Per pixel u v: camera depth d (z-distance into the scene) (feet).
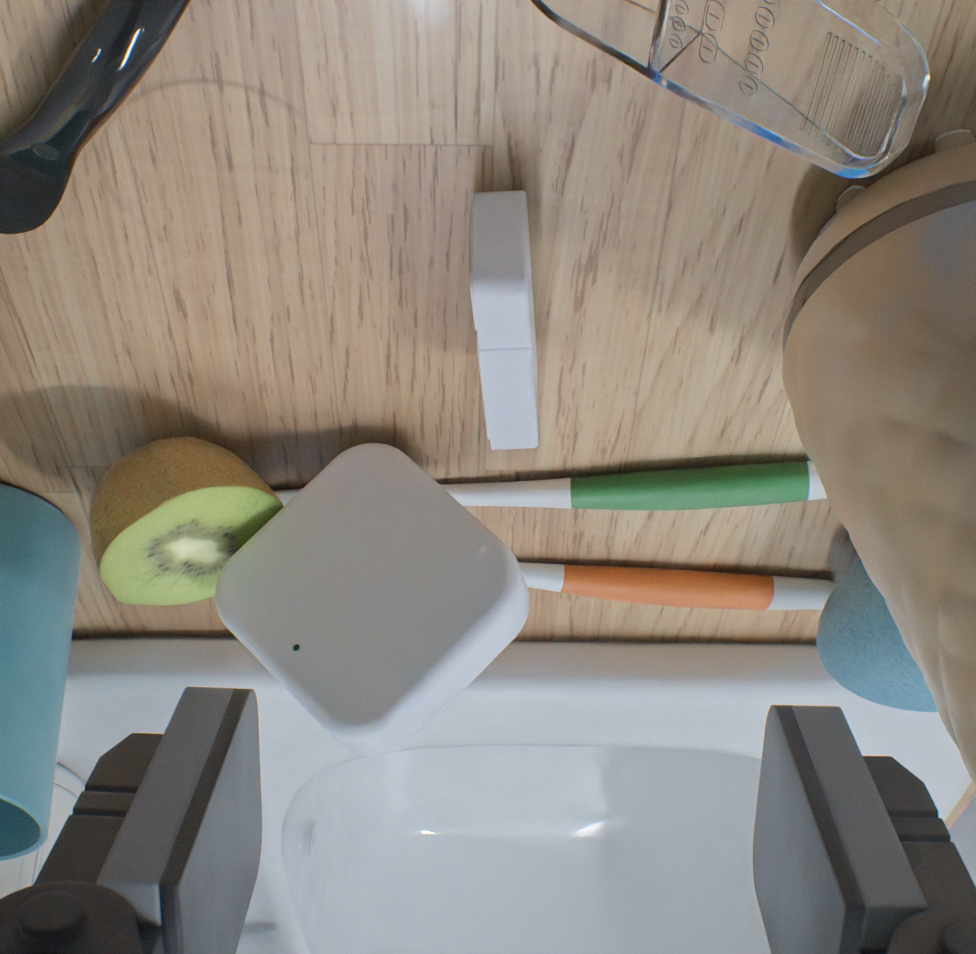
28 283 1.197
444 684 1.272
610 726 1.732
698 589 1.546
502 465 1.411
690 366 1.284
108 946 0.337
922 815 0.433
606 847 3.086
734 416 1.344
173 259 1.173
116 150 1.075
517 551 1.542
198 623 1.677
